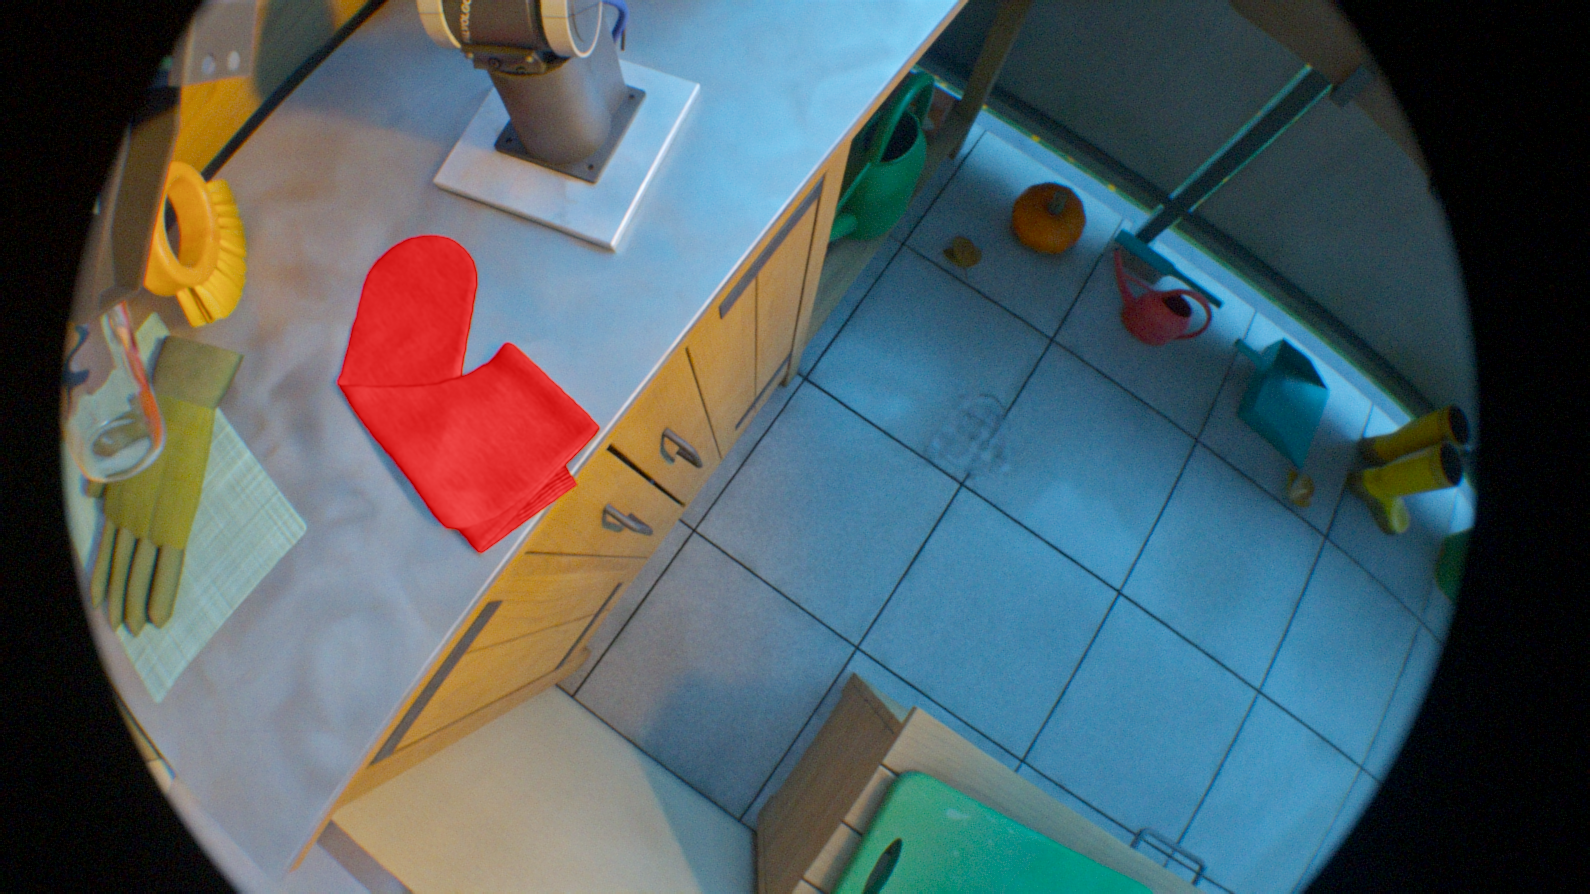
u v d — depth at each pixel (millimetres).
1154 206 1314
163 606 362
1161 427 1311
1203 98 1033
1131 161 1255
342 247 440
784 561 1228
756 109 474
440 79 476
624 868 736
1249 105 984
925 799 705
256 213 446
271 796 353
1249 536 1262
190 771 352
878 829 696
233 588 381
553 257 441
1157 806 1134
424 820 576
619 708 1158
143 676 363
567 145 426
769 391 1140
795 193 459
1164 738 1165
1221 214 1214
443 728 590
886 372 1322
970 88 1232
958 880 684
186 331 422
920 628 1206
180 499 375
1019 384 1324
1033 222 1316
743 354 758
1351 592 1237
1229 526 1266
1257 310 1398
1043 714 1173
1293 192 1059
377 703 370
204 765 354
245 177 453
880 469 1275
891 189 1092
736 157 463
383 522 396
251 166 456
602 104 428
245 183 452
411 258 436
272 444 405
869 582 1223
